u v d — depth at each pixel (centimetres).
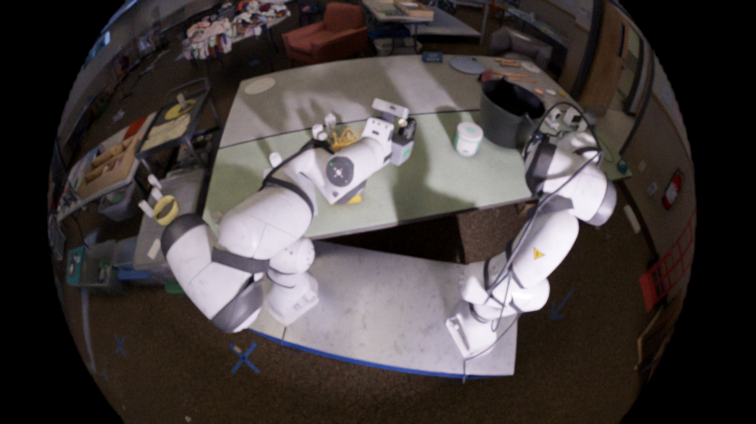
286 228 42.6
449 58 176.6
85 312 126.4
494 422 108.6
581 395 105.0
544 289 58.6
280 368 131.7
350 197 66.3
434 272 102.8
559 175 41.7
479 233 178.8
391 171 111.6
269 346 138.8
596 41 172.2
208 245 37.6
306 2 347.3
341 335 90.0
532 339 135.2
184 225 36.5
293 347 139.1
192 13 538.0
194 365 126.8
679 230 103.9
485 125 117.6
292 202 45.1
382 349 86.9
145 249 103.5
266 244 39.1
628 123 283.7
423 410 117.8
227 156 120.6
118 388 94.4
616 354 114.2
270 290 90.8
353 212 100.6
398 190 106.0
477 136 108.2
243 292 37.2
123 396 91.7
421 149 118.9
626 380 94.9
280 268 68.3
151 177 115.8
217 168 116.3
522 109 121.3
